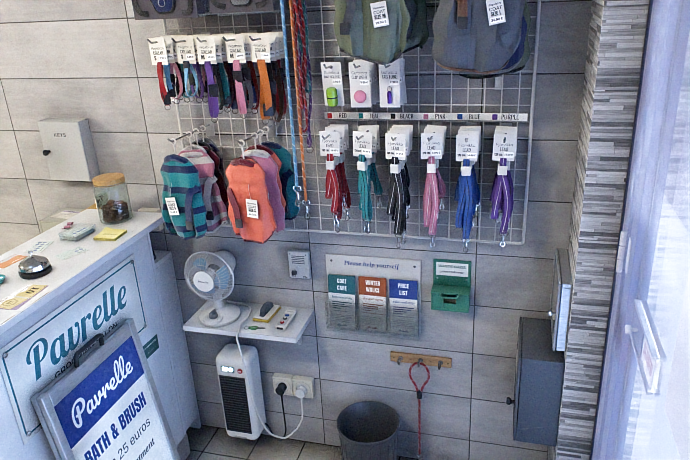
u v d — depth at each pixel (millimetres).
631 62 1468
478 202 1936
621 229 1602
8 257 1855
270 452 2561
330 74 1841
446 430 2388
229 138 2159
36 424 1717
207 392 2654
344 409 2373
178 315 2489
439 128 1857
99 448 1881
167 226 2025
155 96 2175
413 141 1985
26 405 1676
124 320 2057
